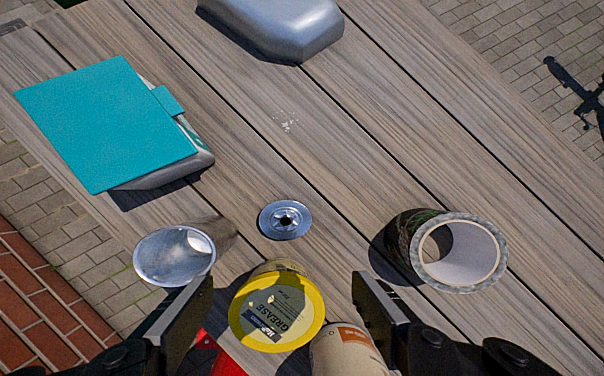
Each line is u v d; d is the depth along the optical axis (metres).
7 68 0.239
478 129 0.275
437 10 1.192
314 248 0.244
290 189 0.249
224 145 0.248
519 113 0.282
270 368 0.227
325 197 0.252
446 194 0.263
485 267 0.208
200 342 0.915
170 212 0.236
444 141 0.270
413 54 0.279
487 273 0.201
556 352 0.252
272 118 0.256
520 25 1.224
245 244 0.239
